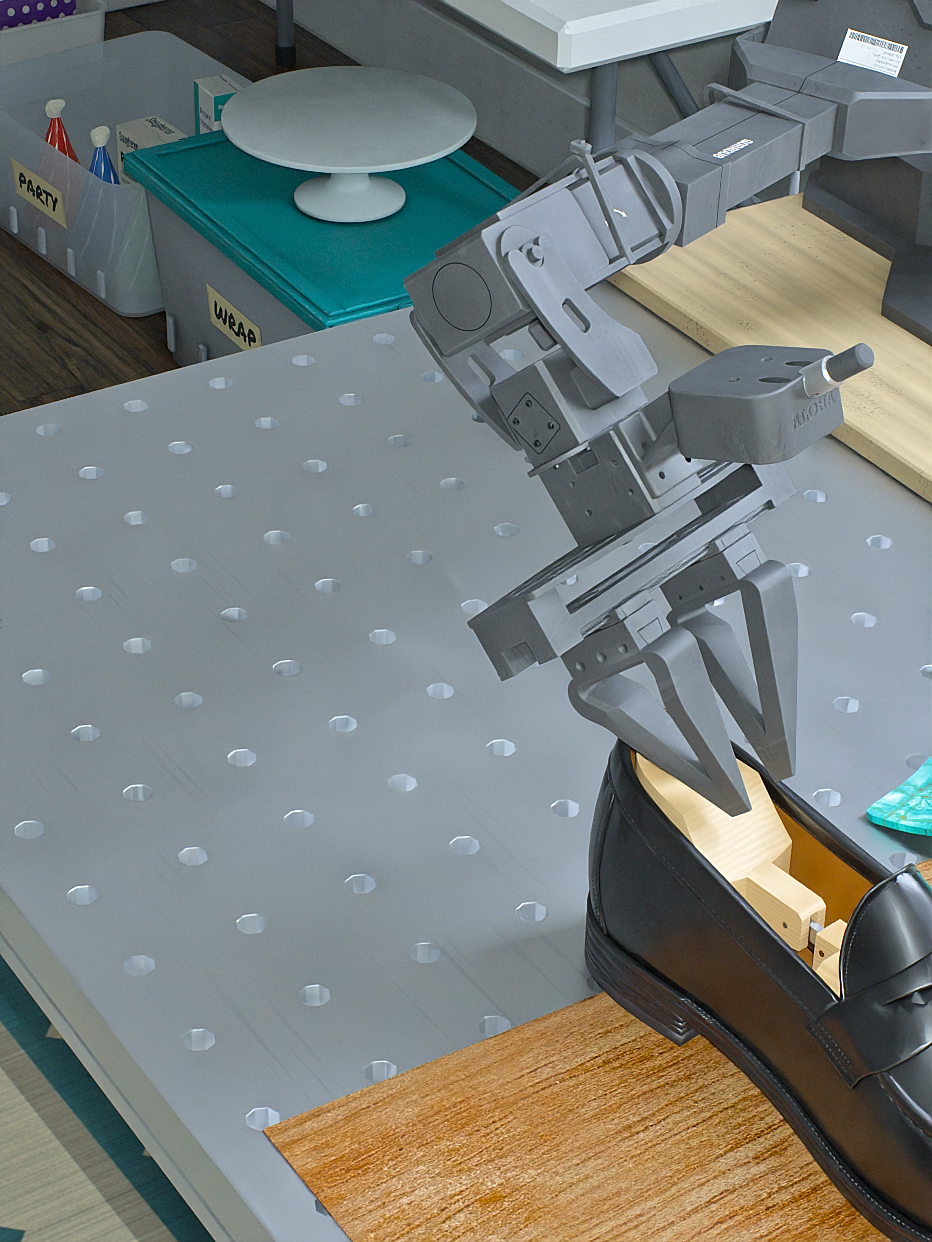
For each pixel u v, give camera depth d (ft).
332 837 3.947
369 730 4.160
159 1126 3.563
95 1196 7.373
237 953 3.737
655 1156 3.427
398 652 4.331
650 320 5.256
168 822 3.970
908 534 4.638
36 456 4.810
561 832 3.964
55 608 4.420
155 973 3.701
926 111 3.999
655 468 3.358
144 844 3.928
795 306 5.204
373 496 4.715
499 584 4.495
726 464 3.515
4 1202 7.350
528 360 5.119
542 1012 3.648
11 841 3.929
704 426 3.219
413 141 10.099
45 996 3.937
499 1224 3.330
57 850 3.914
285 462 4.804
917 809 3.964
